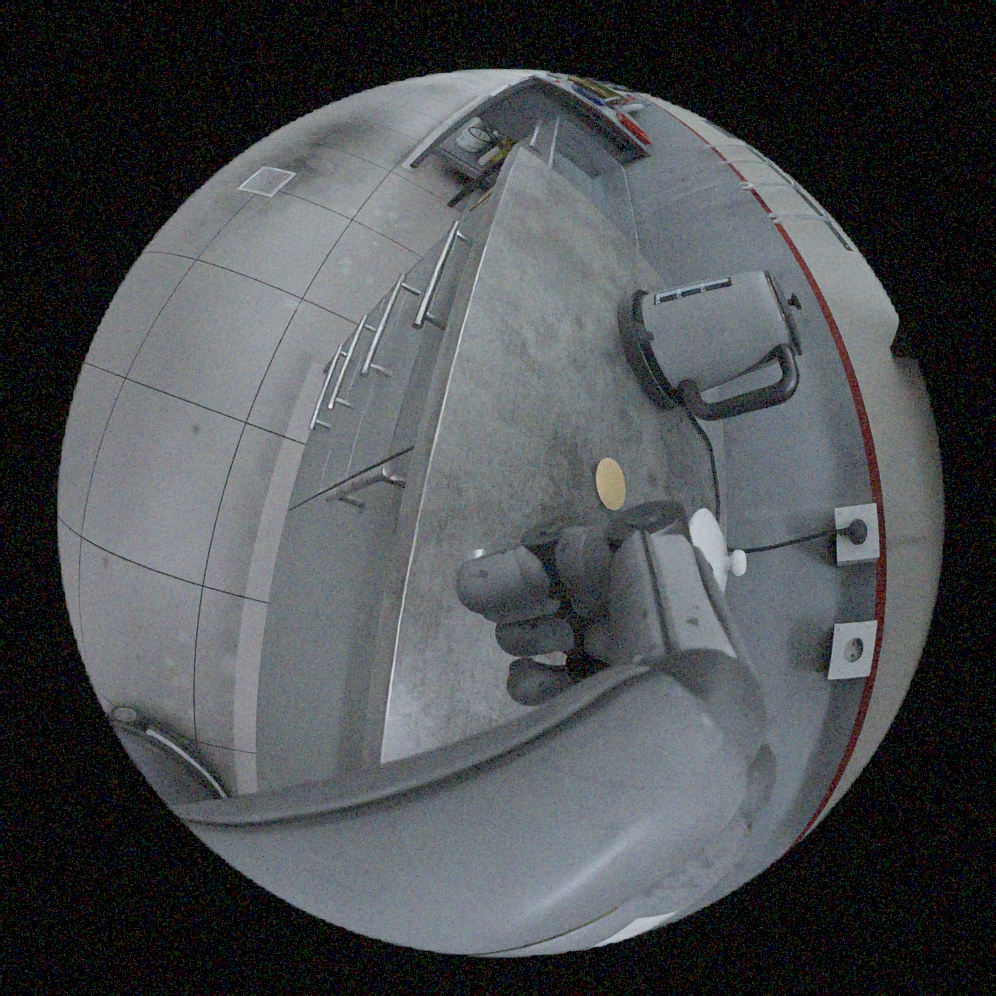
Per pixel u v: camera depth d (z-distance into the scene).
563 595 0.075
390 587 0.264
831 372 0.543
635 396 0.473
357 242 1.181
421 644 0.252
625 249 0.542
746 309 0.362
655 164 1.060
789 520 0.578
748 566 0.619
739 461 0.681
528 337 0.351
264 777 0.623
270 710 0.626
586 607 0.086
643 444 0.470
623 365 0.463
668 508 0.062
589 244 0.463
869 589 0.425
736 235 0.753
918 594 0.321
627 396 0.459
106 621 0.585
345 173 1.127
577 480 0.374
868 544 0.413
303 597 0.570
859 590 0.441
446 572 0.271
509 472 0.318
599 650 0.097
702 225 0.849
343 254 1.145
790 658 0.509
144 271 0.607
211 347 0.857
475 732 0.271
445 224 1.464
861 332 0.474
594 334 0.429
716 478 0.634
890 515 0.414
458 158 1.333
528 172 0.400
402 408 0.453
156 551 0.740
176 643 0.743
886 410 0.433
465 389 0.297
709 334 0.403
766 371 0.663
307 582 0.570
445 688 0.260
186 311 0.785
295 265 1.027
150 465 0.739
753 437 0.666
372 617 0.364
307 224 1.043
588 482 0.385
